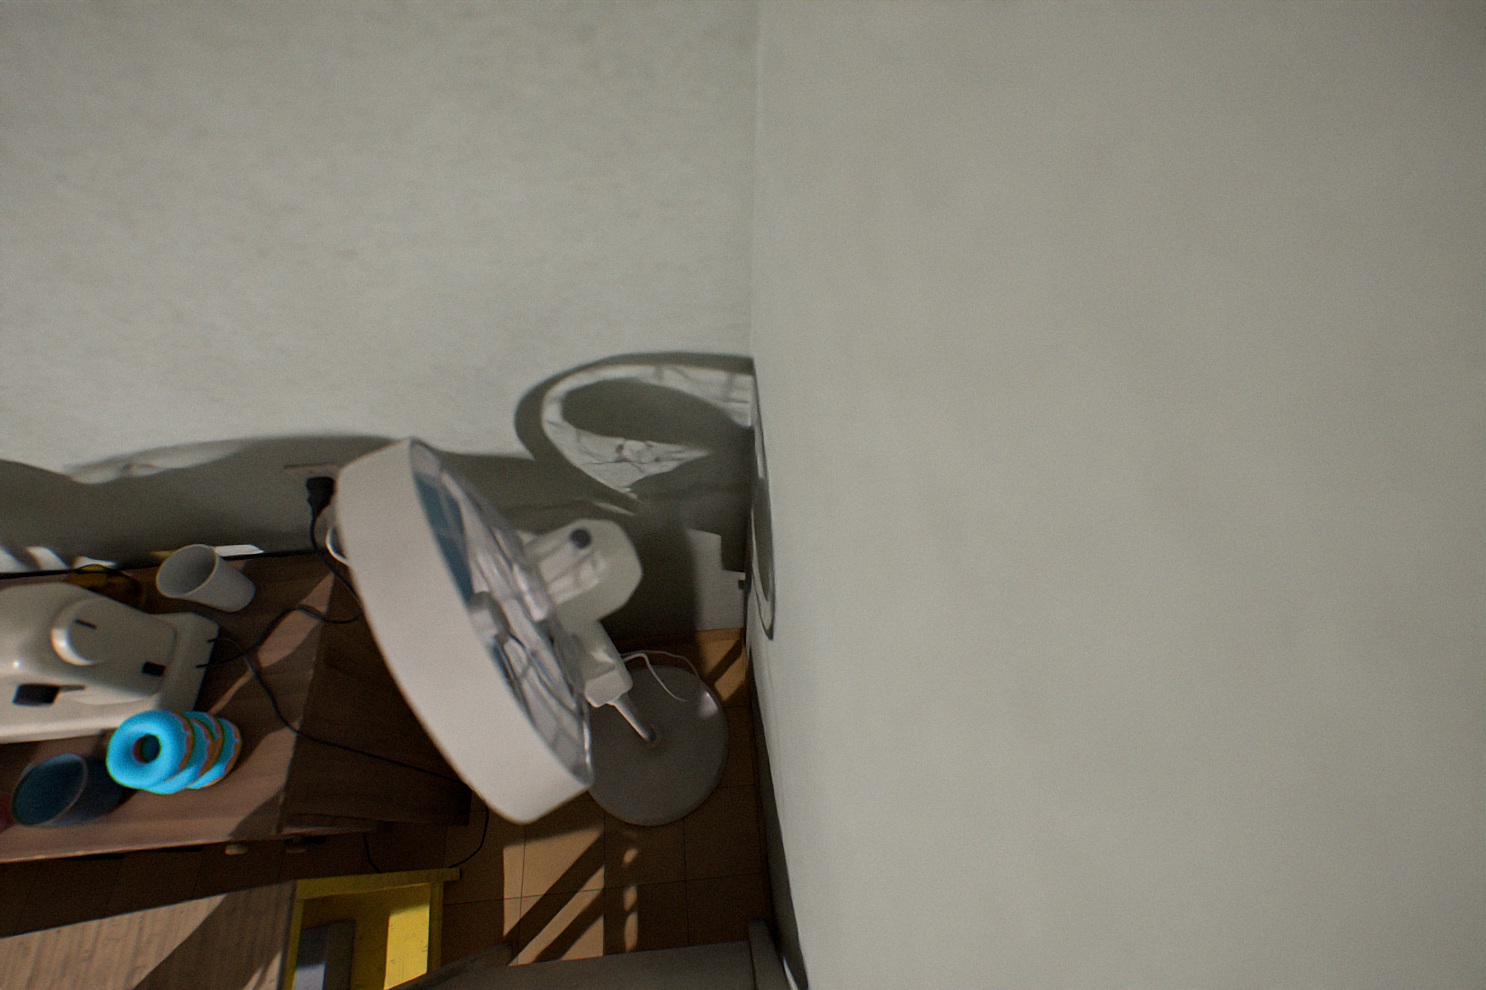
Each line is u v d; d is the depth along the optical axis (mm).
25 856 873
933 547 192
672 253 631
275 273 611
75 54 440
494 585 872
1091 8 101
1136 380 97
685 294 679
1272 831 79
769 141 479
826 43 276
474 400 801
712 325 722
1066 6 107
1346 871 70
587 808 1584
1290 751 76
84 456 831
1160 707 98
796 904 773
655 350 750
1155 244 91
